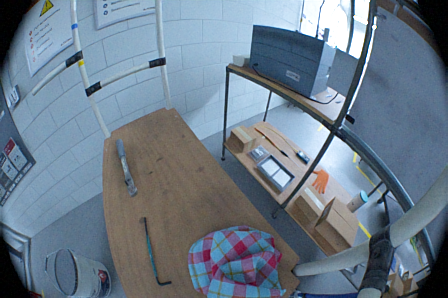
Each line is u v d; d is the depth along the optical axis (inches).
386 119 9.15
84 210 33.68
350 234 21.14
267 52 24.59
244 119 78.22
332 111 19.18
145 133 20.06
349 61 11.44
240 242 10.18
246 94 67.11
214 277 7.78
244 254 9.80
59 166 22.73
